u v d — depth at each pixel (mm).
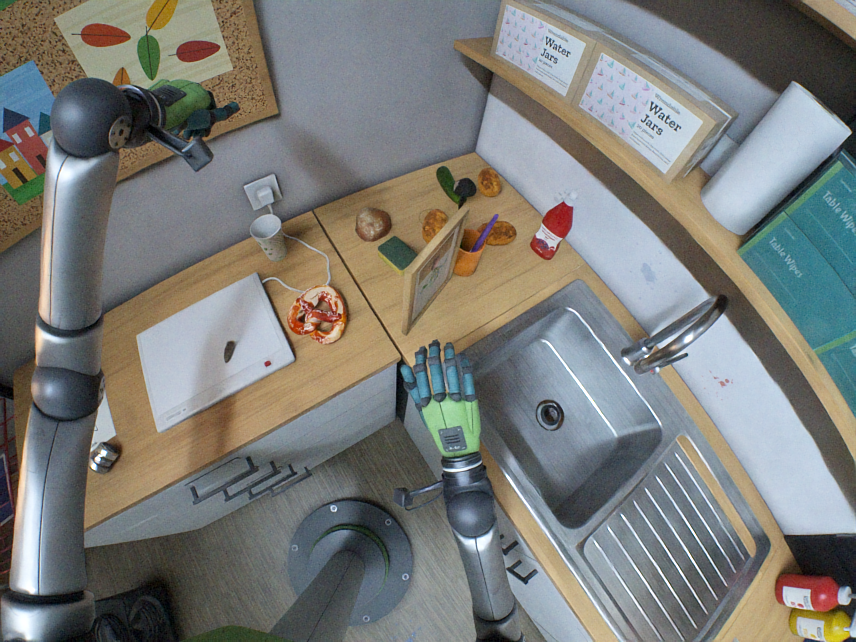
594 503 650
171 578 1105
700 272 614
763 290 383
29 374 618
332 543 1161
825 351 323
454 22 663
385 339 757
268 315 739
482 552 417
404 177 1009
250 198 768
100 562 1067
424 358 469
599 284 880
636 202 684
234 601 1107
